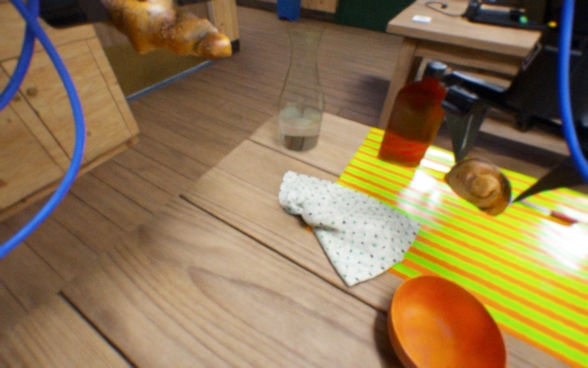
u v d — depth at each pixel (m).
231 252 0.417
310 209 0.420
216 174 0.544
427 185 0.532
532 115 0.213
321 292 0.375
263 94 2.363
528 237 0.448
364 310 0.359
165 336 0.332
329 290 0.378
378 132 0.654
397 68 1.564
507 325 0.349
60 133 1.349
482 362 0.288
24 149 1.253
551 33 0.189
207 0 0.235
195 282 0.382
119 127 1.609
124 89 2.188
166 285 0.378
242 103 2.241
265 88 2.448
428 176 0.551
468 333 0.315
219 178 0.536
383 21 3.649
